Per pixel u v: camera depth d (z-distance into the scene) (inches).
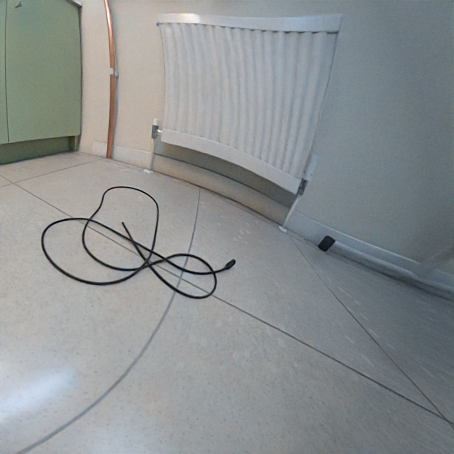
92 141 32.00
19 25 16.92
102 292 6.56
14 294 6.64
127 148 26.03
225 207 11.98
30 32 18.44
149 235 9.88
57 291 6.80
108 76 24.20
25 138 25.36
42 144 30.82
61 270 7.75
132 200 14.54
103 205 13.87
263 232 6.42
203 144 13.81
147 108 21.24
